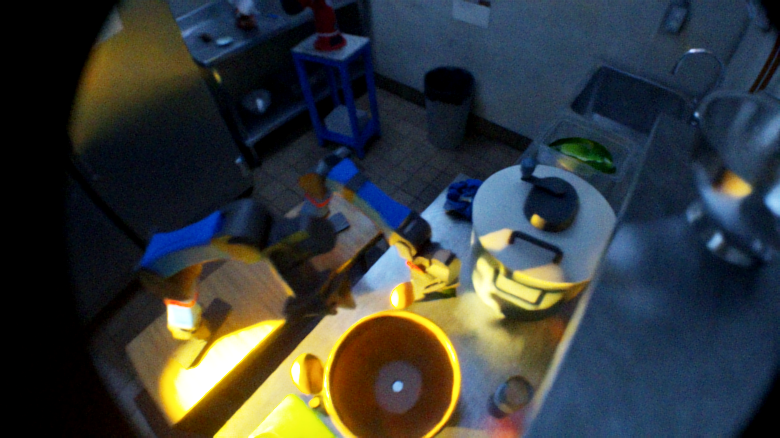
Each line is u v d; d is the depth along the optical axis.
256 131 2.327
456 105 2.277
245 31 1.949
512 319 0.875
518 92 2.306
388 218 0.669
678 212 0.399
